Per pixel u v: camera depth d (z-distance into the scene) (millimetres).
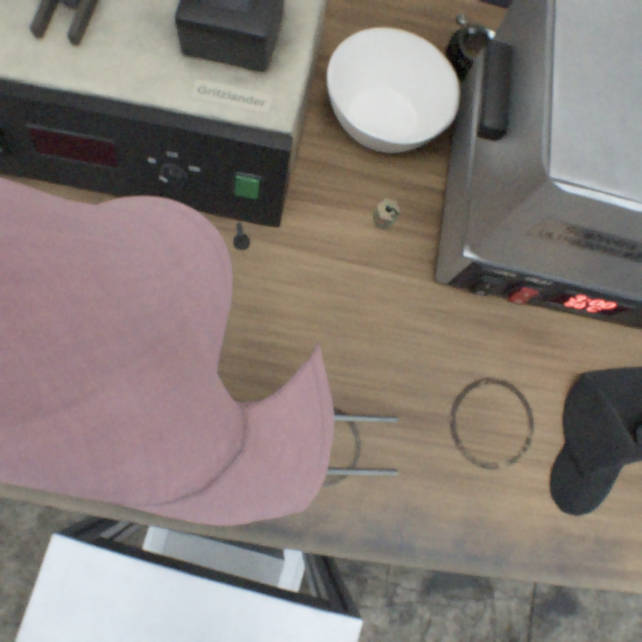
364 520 447
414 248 512
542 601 1320
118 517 420
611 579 464
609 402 485
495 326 505
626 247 345
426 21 580
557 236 350
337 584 695
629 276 392
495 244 385
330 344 478
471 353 495
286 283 486
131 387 85
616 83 308
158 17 419
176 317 142
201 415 119
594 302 457
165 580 548
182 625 540
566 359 508
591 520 474
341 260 498
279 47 428
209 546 1015
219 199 464
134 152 427
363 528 445
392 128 528
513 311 511
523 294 456
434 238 517
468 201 432
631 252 351
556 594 1328
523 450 480
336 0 570
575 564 463
